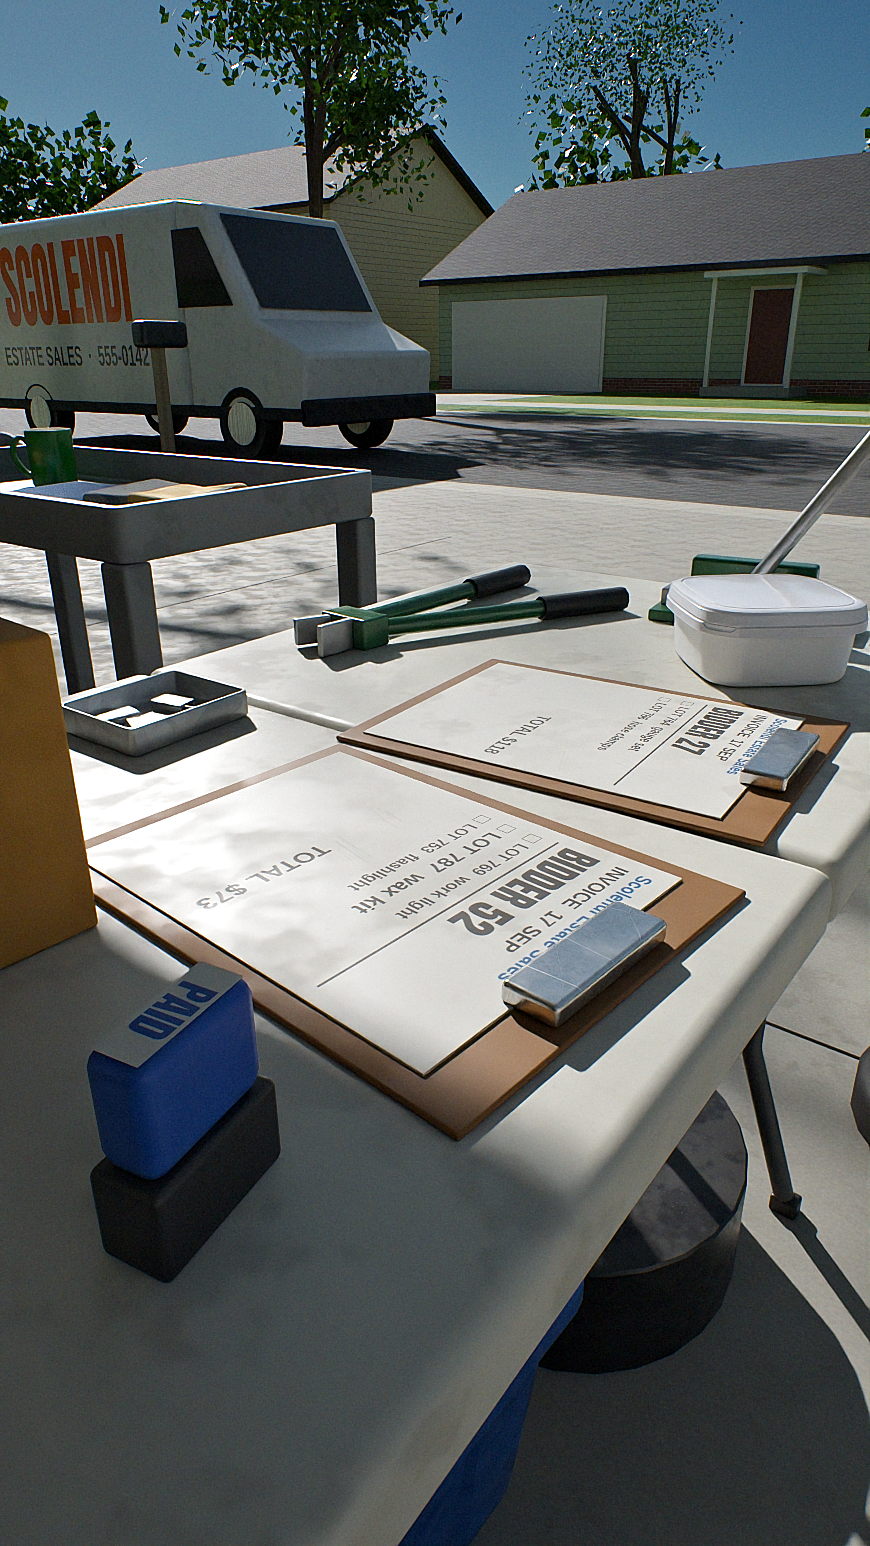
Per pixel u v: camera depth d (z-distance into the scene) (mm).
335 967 435
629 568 4809
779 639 782
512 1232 310
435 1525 793
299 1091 370
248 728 729
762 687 808
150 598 1165
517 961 438
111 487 1397
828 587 842
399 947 449
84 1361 271
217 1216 308
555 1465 941
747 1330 1069
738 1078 1439
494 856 530
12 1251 305
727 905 484
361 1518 241
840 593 821
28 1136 350
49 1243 308
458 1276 295
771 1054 1487
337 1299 289
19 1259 302
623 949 428
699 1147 1116
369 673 851
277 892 496
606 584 1168
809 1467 937
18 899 440
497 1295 291
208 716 719
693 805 587
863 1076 1323
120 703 758
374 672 854
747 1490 919
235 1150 311
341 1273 297
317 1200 322
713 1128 1143
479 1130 351
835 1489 919
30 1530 232
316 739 707
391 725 717
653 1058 386
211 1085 296
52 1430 254
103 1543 230
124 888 504
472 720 725
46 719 428
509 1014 406
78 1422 256
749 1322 1078
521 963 437
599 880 505
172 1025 285
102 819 588
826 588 838
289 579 4633
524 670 838
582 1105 362
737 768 638
